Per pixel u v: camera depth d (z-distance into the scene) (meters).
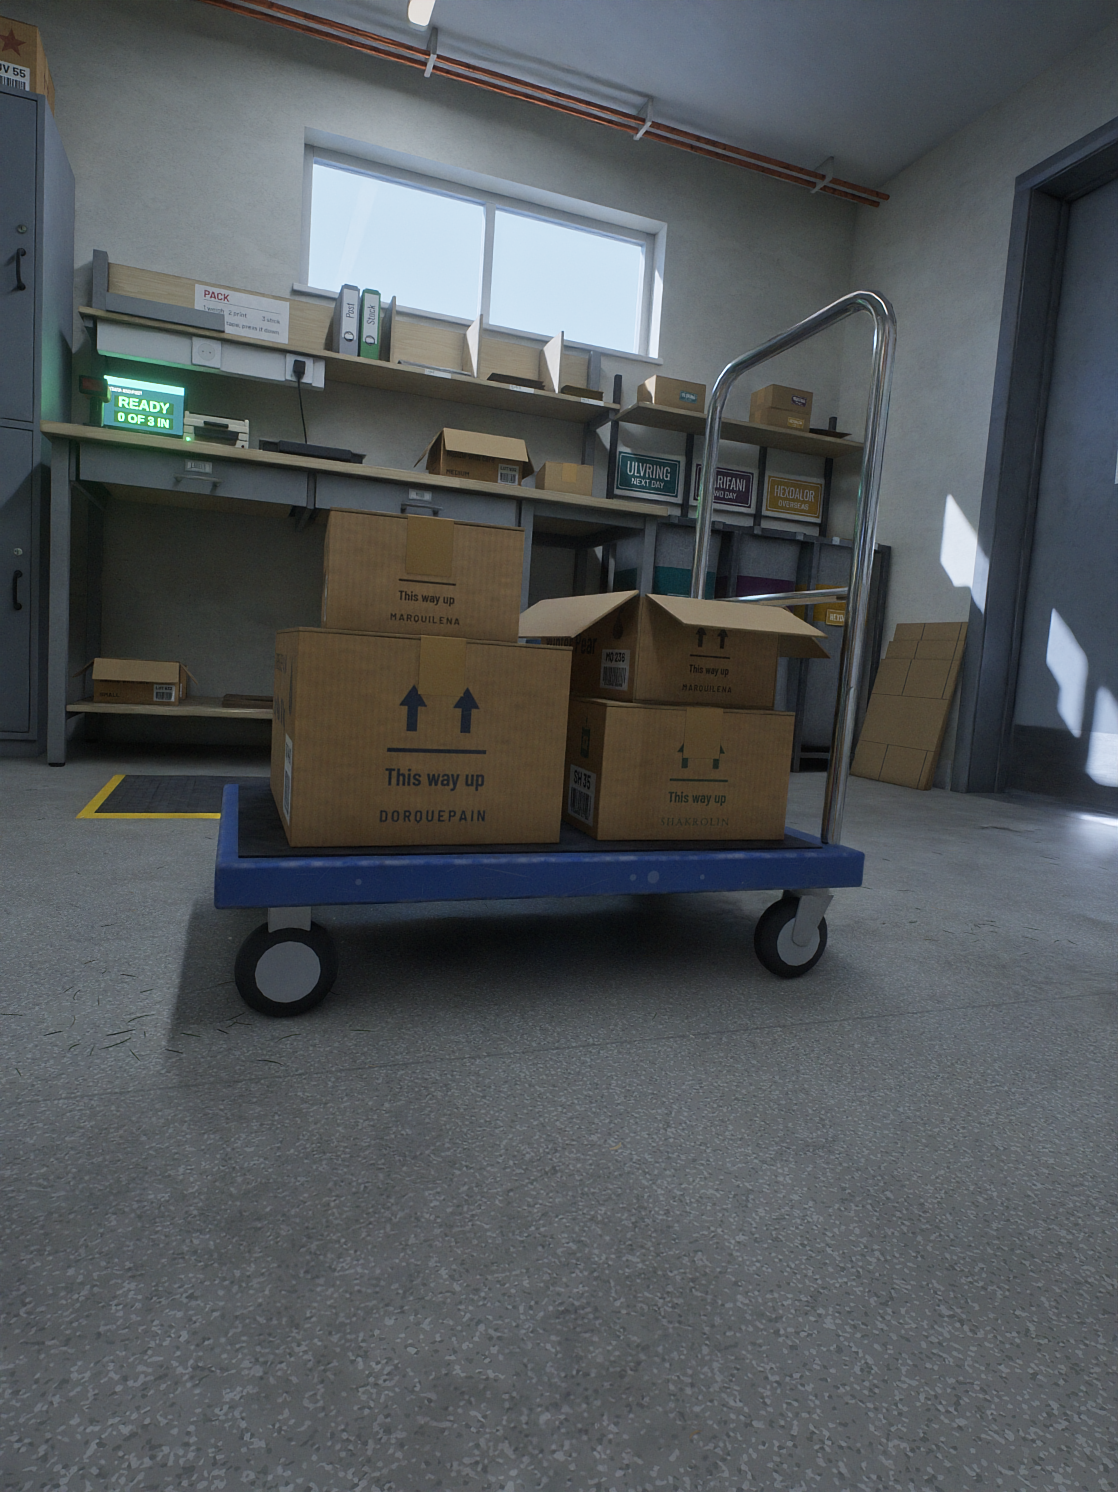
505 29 2.846
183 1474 0.384
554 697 0.943
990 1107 0.771
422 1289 0.505
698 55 2.907
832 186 3.625
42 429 2.198
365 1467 0.393
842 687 1.052
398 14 2.810
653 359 3.470
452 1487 0.386
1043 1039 0.931
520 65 3.013
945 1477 0.407
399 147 3.075
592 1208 0.591
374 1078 0.750
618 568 3.403
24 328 2.358
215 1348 0.453
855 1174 0.652
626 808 1.000
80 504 2.852
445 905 1.281
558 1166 0.637
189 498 2.584
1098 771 2.777
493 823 0.933
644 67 2.982
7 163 2.306
